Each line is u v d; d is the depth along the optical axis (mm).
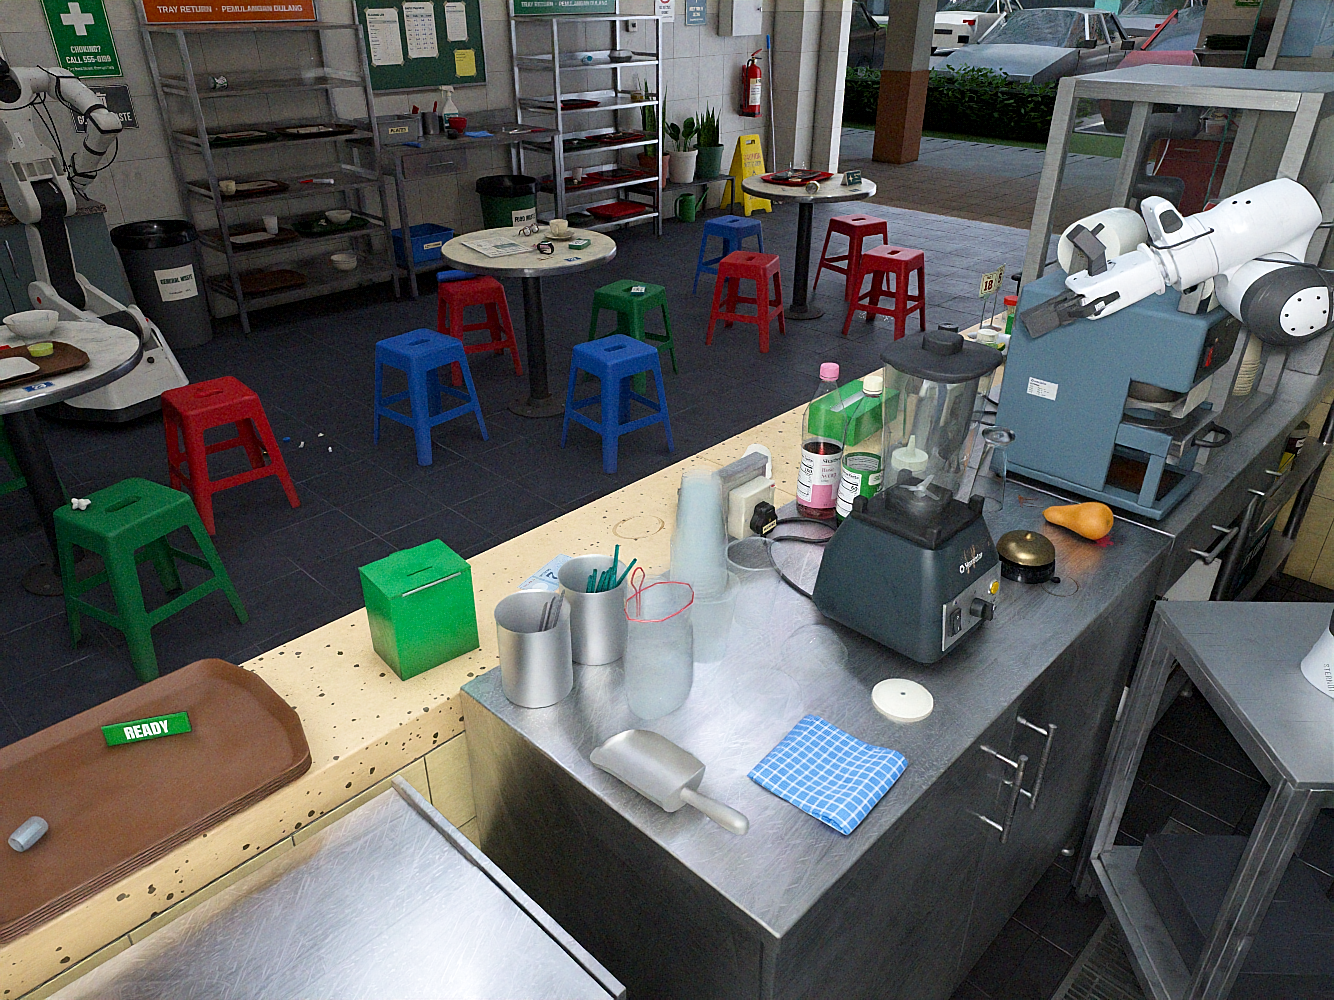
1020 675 1377
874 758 1210
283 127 5463
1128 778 1884
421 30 5855
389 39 5731
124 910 1101
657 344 5206
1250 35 6007
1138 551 1675
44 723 2557
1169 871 1833
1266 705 1477
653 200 7321
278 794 1203
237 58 5185
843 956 1193
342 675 1405
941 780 1218
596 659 1387
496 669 1386
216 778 1193
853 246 5787
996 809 1493
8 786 1183
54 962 1061
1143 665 1778
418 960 1059
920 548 1334
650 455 3992
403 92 5922
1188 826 2253
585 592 1445
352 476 3818
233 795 1169
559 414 4363
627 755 1223
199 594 2799
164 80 4875
